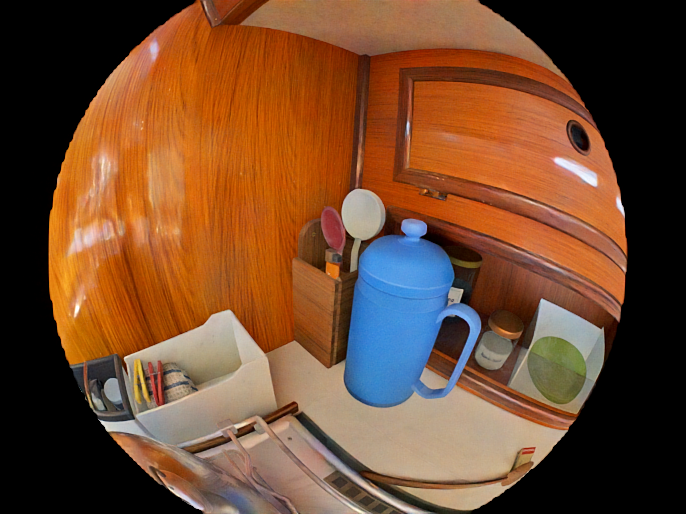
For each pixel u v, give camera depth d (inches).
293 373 14.94
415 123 11.94
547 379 11.09
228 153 10.54
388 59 12.06
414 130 12.12
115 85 4.36
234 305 13.56
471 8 3.60
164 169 8.61
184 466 3.44
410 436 10.64
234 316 12.43
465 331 18.64
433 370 15.23
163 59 5.83
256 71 9.56
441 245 23.85
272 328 16.15
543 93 5.80
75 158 4.31
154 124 7.38
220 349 13.00
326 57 11.67
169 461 3.20
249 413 10.44
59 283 4.82
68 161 3.75
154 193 8.64
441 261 10.05
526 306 17.66
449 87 9.75
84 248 6.37
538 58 4.47
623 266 3.66
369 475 8.13
